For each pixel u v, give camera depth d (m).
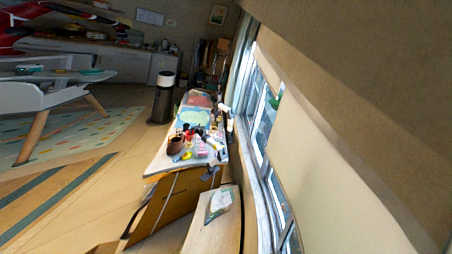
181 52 3.642
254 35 2.150
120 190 1.780
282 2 0.741
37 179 1.845
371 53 0.304
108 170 1.906
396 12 0.275
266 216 1.207
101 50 2.798
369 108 0.631
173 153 1.491
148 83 3.188
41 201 1.727
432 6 0.221
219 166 1.762
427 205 0.387
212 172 1.473
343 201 0.622
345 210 0.601
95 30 2.994
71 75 2.144
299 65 1.116
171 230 1.603
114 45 2.881
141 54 3.008
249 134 1.985
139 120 2.477
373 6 0.320
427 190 0.393
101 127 2.293
